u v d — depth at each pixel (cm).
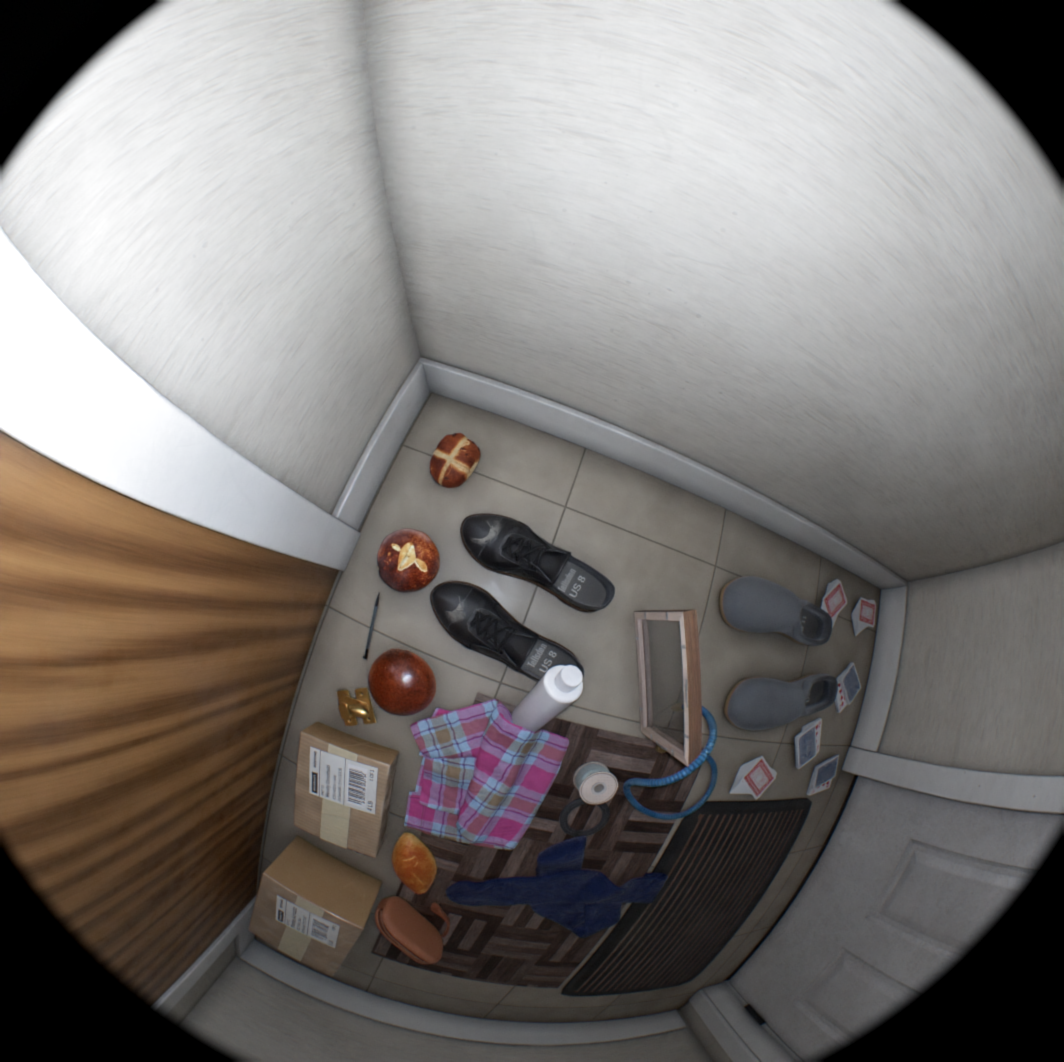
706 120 12.4
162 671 17.6
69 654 7.9
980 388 14.3
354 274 29.5
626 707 50.9
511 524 53.9
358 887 31.9
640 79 11.1
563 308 36.4
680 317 31.4
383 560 48.4
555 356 44.8
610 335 37.8
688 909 36.9
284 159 13.2
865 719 49.8
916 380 20.4
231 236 13.9
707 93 10.3
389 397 50.6
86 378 7.5
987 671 22.3
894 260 13.2
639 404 47.5
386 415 51.0
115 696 11.7
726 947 30.9
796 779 47.6
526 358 47.2
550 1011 23.0
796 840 42.3
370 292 33.8
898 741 37.5
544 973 29.6
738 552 60.3
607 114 14.7
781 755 49.3
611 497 60.6
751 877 39.2
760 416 38.8
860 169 9.0
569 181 21.6
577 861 39.6
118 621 13.0
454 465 54.7
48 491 6.7
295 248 20.3
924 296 13.4
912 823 22.5
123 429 11.3
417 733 45.4
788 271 20.7
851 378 26.1
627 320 34.7
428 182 24.3
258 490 27.0
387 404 50.9
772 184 14.7
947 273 9.9
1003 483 18.1
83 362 7.0
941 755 24.3
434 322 45.5
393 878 36.9
